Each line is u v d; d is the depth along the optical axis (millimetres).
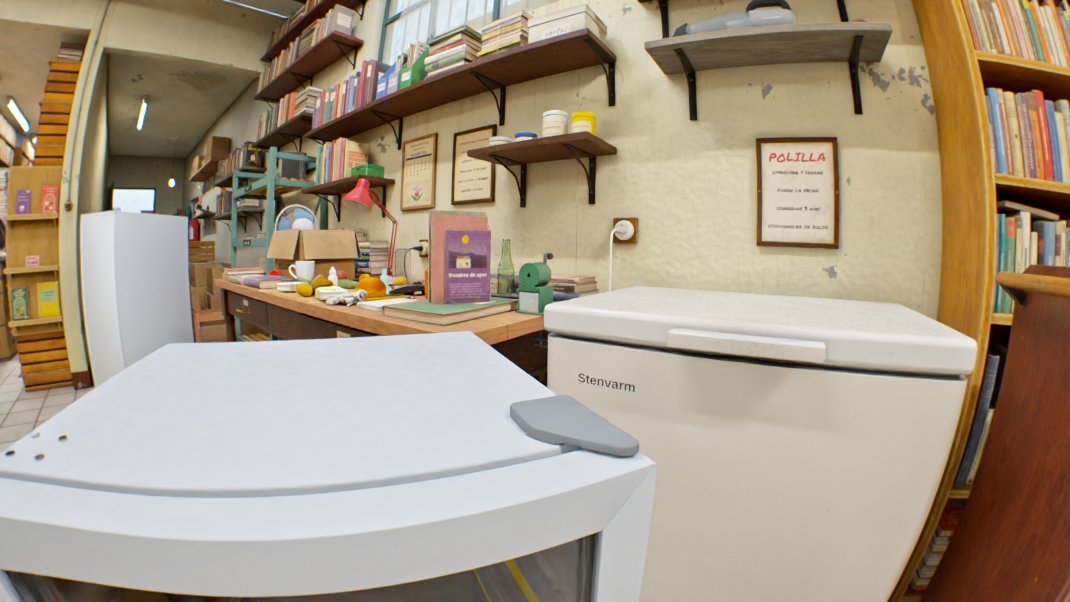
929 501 445
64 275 1489
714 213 1197
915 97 838
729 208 1172
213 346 436
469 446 259
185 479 160
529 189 1545
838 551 524
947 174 776
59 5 978
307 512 165
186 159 5770
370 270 1888
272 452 216
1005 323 557
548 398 330
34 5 802
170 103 3297
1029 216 519
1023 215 528
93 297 1389
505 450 256
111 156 4405
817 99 999
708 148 1189
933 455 447
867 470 508
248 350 438
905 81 847
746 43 952
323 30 2037
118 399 224
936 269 857
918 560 631
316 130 2016
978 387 589
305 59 2196
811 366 578
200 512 138
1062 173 448
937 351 448
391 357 464
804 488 563
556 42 1187
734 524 627
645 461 243
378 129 2047
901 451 478
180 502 139
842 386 533
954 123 688
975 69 533
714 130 1174
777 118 1069
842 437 532
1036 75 455
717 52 1031
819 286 1047
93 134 1954
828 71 969
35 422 976
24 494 74
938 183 834
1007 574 295
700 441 658
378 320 853
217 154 3603
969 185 647
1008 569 298
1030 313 437
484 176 1644
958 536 520
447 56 1483
